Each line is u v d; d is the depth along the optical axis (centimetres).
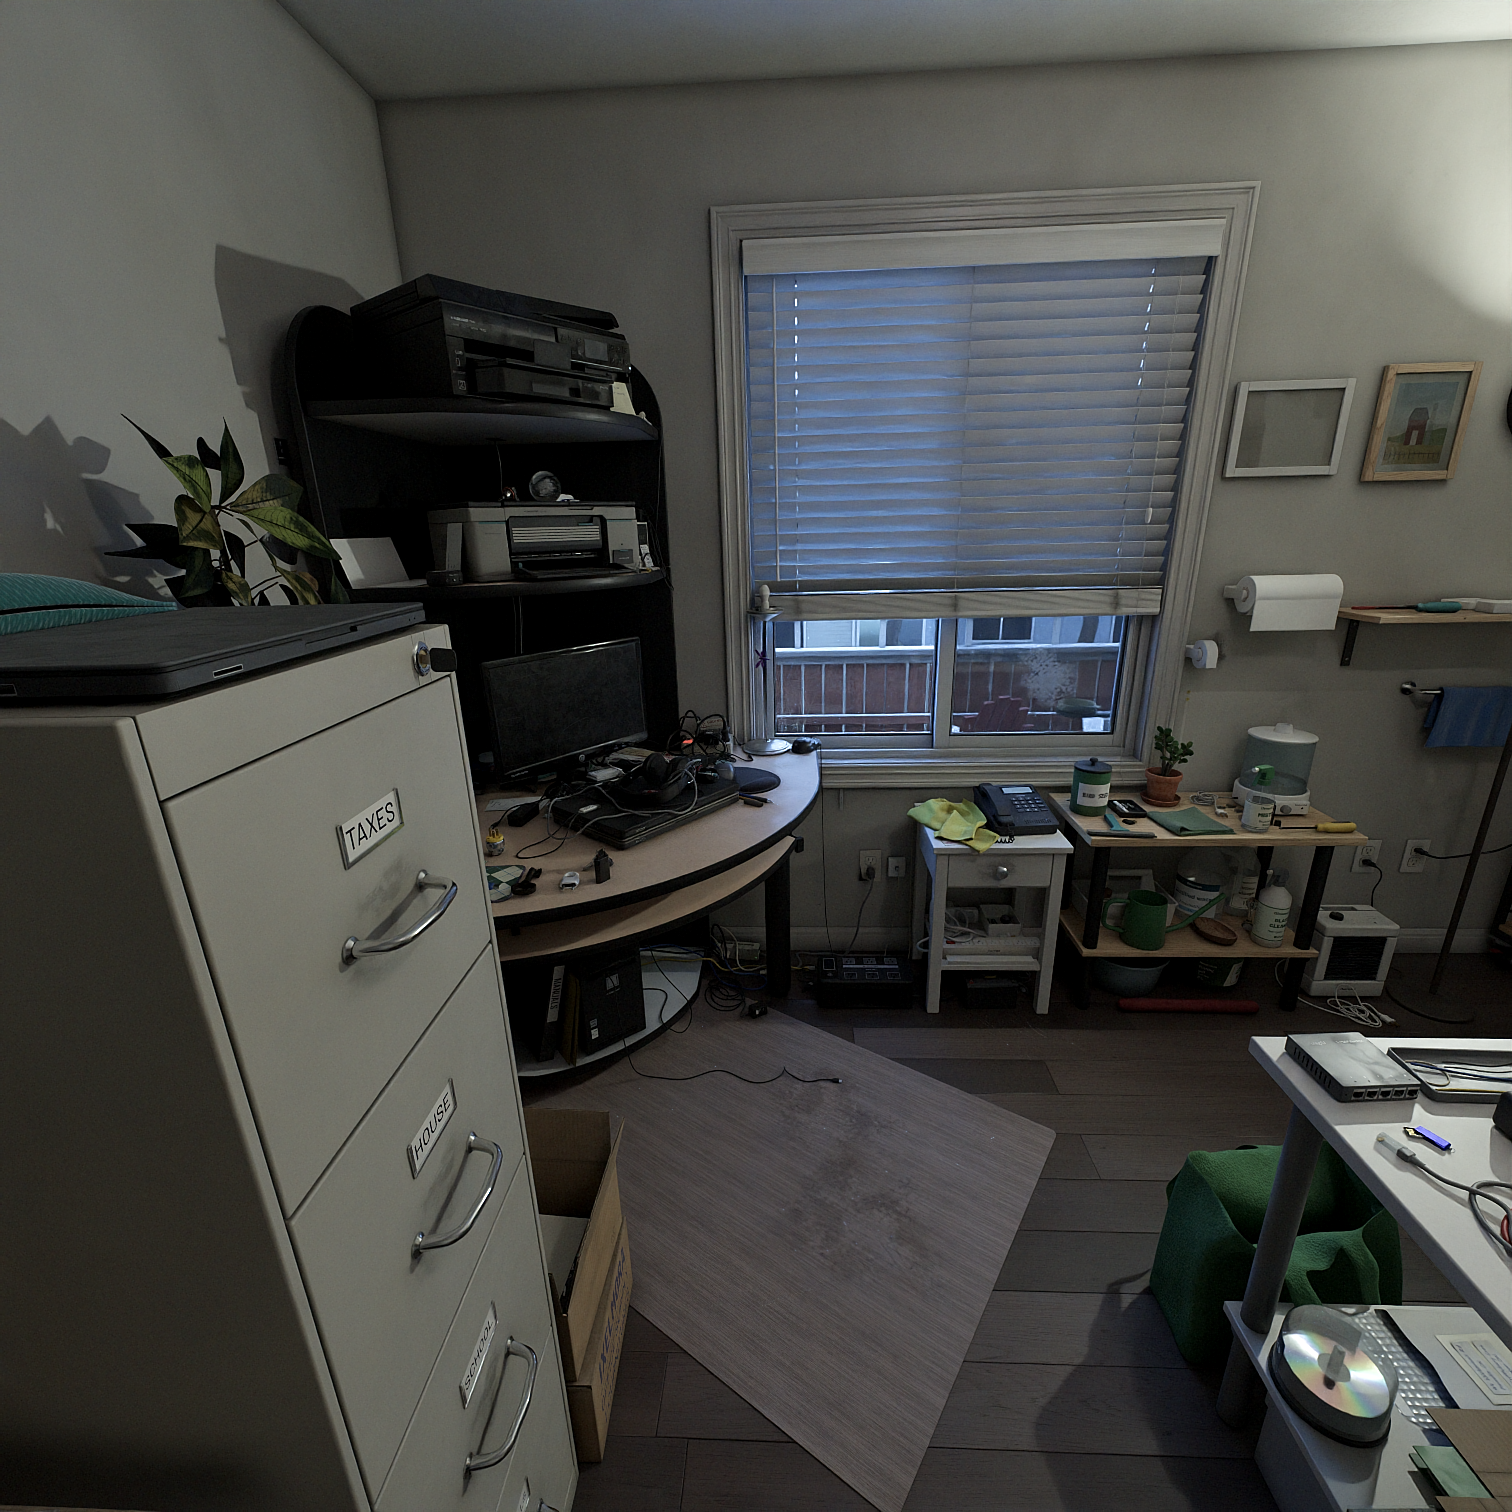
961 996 224.6
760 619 211.3
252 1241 47.9
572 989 184.0
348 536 156.6
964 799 225.9
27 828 39.0
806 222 185.9
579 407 155.6
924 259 184.9
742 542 211.3
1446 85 172.5
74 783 38.0
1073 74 174.9
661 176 185.0
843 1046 205.3
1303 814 208.8
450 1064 72.4
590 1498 111.1
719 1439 118.0
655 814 161.8
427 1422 67.3
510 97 181.2
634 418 170.1
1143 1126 176.3
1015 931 227.4
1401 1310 112.3
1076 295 190.7
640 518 195.3
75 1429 55.0
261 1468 55.5
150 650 43.9
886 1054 202.2
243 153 138.4
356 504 159.6
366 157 178.9
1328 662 215.4
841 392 199.9
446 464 201.1
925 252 184.5
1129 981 220.8
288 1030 49.3
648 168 184.6
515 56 166.9
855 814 237.1
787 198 185.3
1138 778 227.8
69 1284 50.0
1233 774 227.3
